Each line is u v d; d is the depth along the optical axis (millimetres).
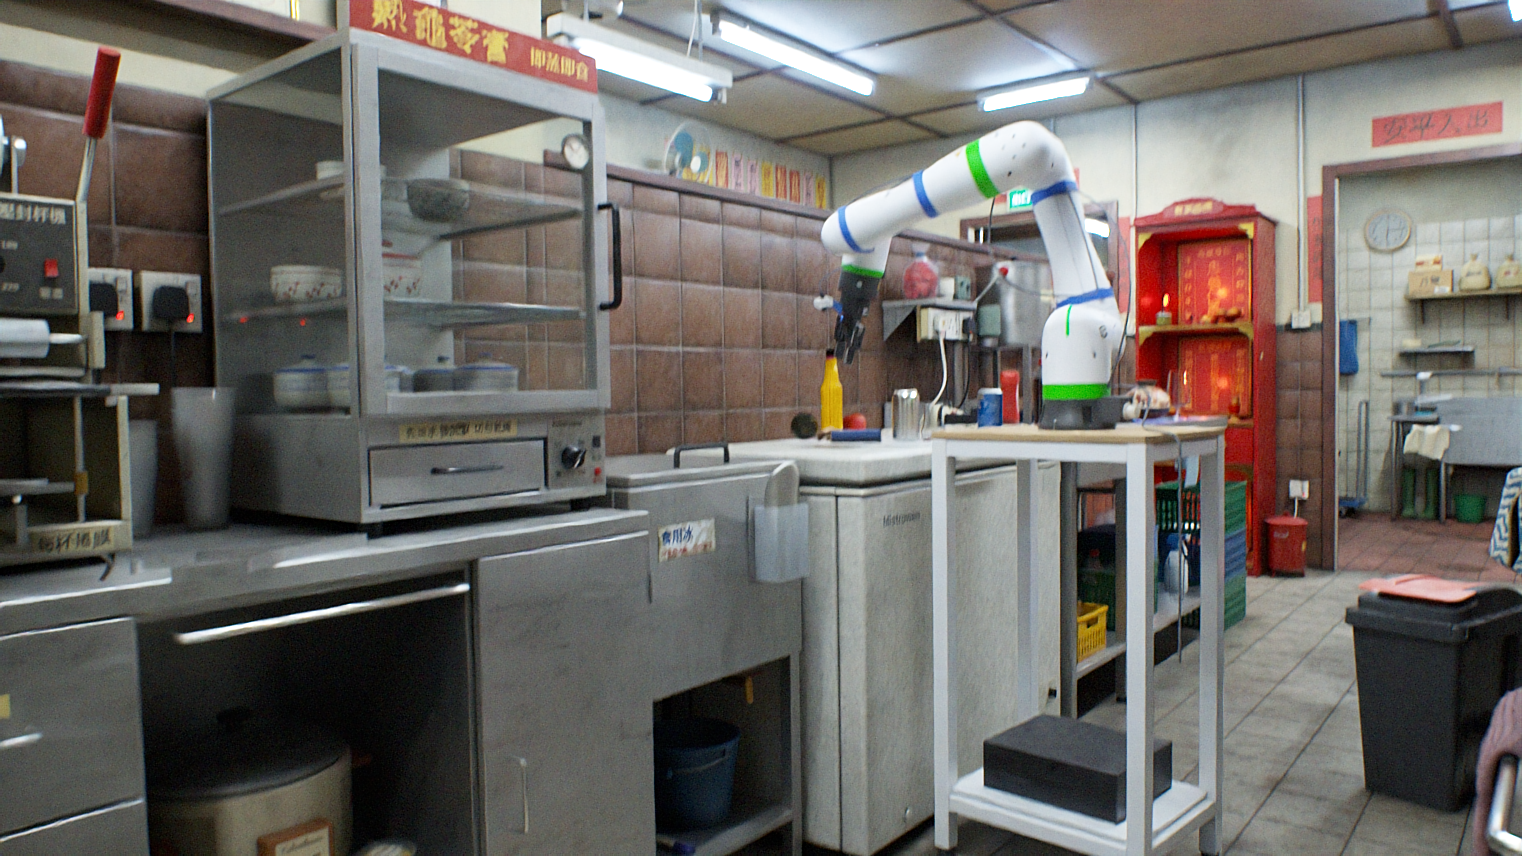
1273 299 5520
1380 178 7733
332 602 1647
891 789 2180
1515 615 2429
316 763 1382
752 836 2026
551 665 1525
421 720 1507
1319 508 5471
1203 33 4793
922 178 2263
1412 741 2414
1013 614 2633
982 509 2492
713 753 2029
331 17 1811
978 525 2476
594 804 1593
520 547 1479
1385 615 2426
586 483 1696
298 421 1478
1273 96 5526
